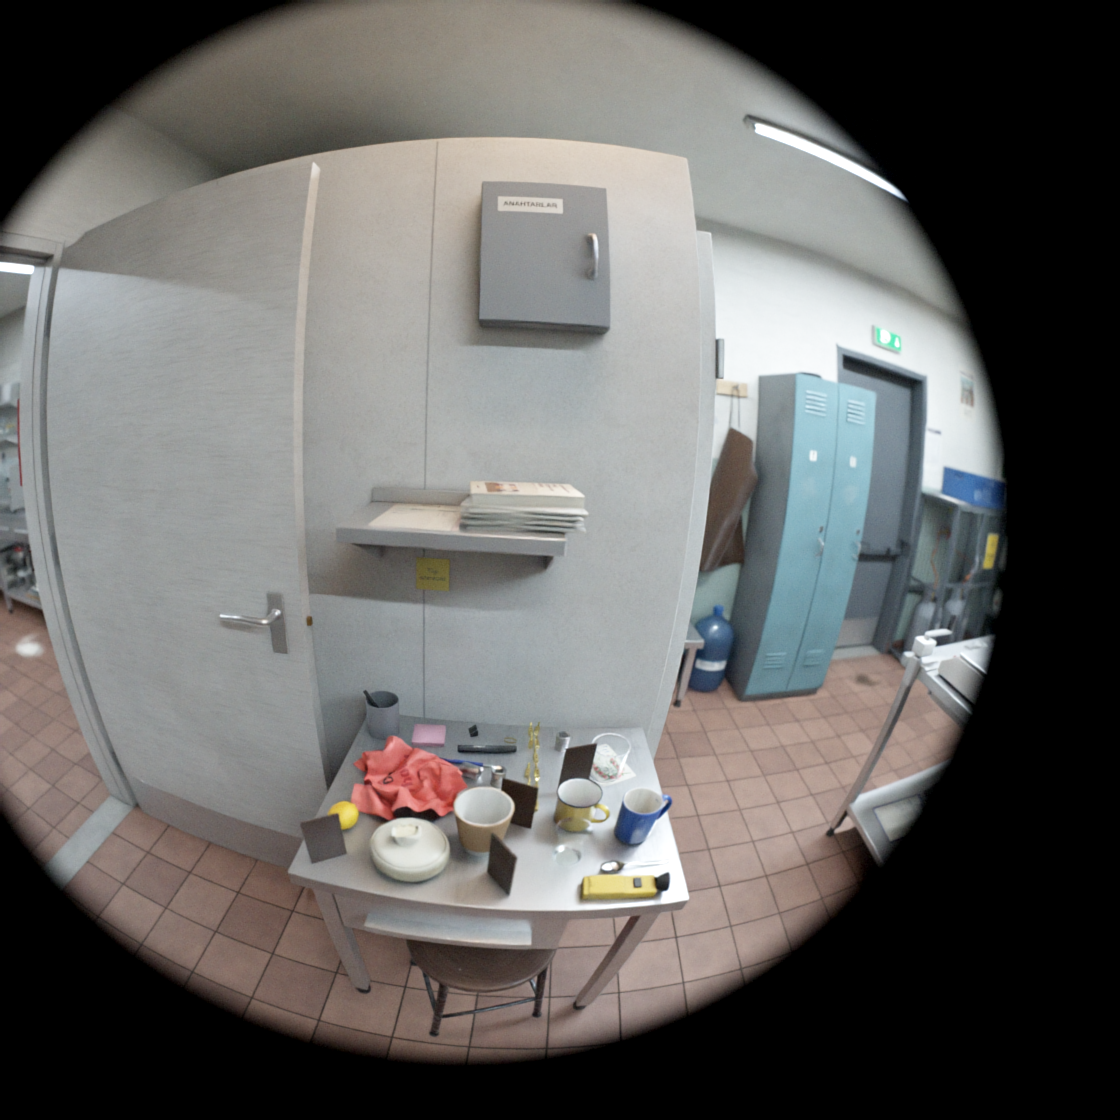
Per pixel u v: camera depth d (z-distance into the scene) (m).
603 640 1.111
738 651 2.493
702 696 2.459
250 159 1.647
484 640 1.145
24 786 1.215
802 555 2.109
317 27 0.791
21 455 1.098
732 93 0.937
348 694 1.227
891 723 1.040
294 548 1.016
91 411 1.015
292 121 1.377
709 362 1.025
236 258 0.890
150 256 0.906
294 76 1.053
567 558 1.079
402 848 0.695
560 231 0.852
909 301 2.011
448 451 1.059
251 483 0.996
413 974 0.936
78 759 1.546
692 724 2.209
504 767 0.947
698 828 1.491
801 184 1.389
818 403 1.932
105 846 1.133
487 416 1.032
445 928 0.654
